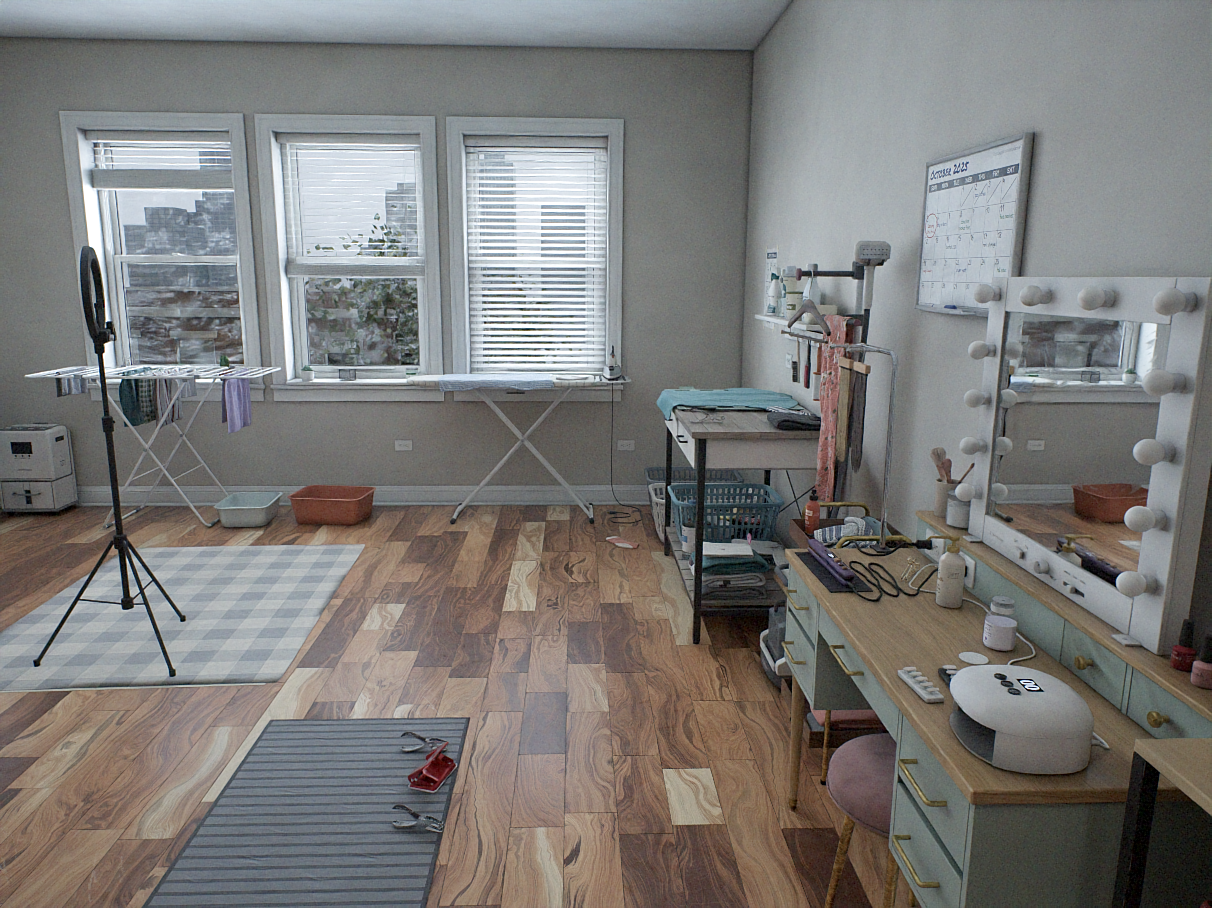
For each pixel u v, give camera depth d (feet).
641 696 10.281
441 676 10.756
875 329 10.263
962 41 7.961
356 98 17.134
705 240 17.938
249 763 8.796
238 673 10.773
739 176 17.709
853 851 7.529
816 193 12.760
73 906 6.807
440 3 14.404
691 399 13.604
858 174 10.875
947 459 7.396
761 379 16.515
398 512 18.169
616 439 18.706
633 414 18.611
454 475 18.729
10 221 17.348
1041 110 6.616
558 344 18.683
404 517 17.798
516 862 7.356
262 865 7.280
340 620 12.474
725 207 17.821
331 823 7.844
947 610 6.397
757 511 13.797
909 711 4.919
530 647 11.615
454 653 11.413
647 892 7.009
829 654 6.948
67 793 8.283
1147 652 4.862
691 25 15.557
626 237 17.866
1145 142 5.411
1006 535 6.486
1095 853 4.275
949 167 8.118
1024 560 6.226
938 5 8.485
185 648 11.481
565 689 10.442
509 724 9.617
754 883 7.122
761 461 11.298
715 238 17.938
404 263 18.342
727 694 10.346
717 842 7.635
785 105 14.630
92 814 7.965
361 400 18.284
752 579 11.883
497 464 18.717
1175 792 4.186
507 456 17.711
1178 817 4.252
